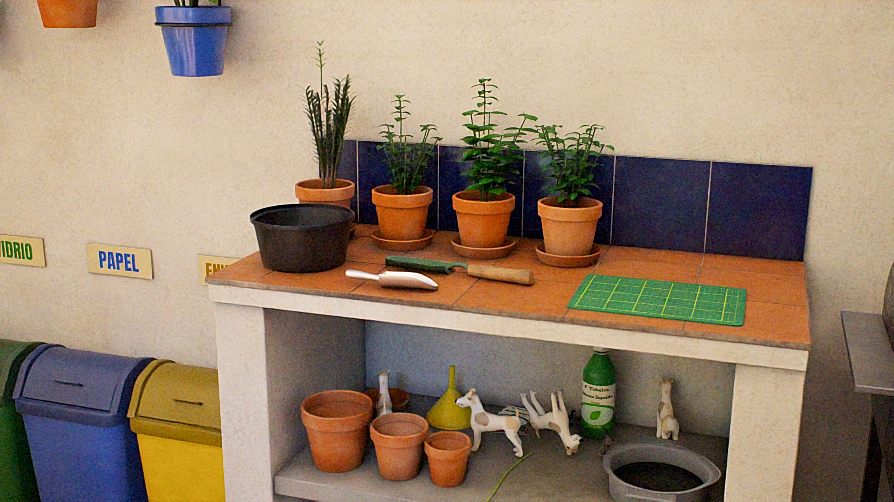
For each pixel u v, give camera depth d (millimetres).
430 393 2391
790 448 1632
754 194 2025
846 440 2101
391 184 2161
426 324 1770
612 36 2047
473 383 2348
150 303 2589
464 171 2212
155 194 2500
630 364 2212
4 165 2628
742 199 2035
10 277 2717
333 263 1942
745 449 1657
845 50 1914
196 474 2343
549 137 2142
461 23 2141
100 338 2670
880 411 1826
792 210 2009
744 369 1624
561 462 2060
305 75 2288
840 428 2098
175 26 2136
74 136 2534
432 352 2362
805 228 2010
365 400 2060
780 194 2009
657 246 2116
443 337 2343
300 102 2309
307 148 2333
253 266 1965
